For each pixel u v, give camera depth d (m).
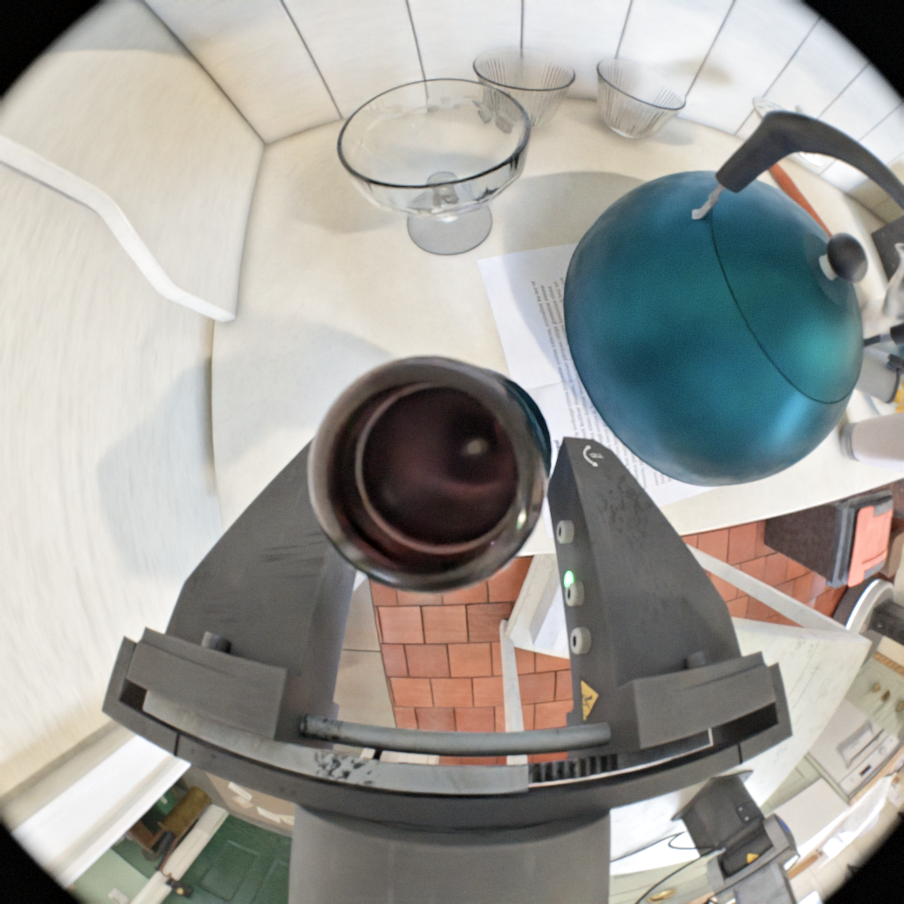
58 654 0.104
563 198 0.238
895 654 0.606
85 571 0.148
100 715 0.117
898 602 0.711
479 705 1.162
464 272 0.248
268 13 0.086
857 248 0.064
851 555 0.565
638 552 0.076
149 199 0.138
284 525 0.078
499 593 1.140
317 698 0.061
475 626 1.151
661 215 0.141
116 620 0.166
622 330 0.177
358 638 1.191
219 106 0.166
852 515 0.569
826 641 0.209
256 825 1.345
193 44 0.084
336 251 0.256
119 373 0.192
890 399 0.109
